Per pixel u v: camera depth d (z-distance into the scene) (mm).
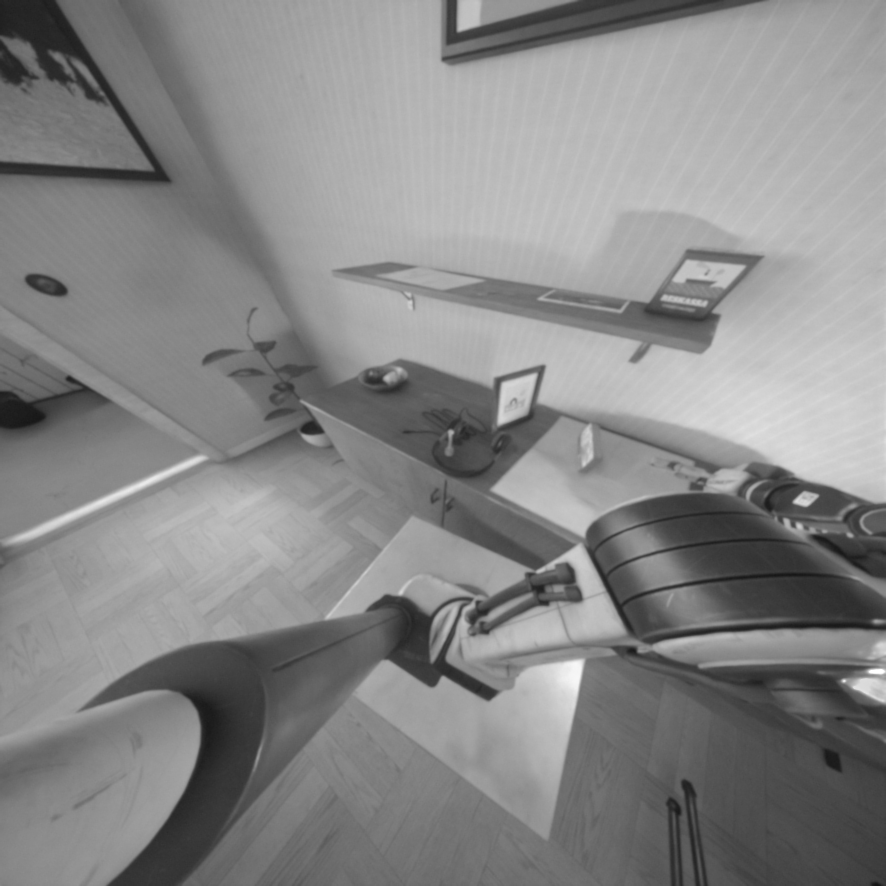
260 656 77
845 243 332
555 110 379
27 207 672
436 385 856
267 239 939
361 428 689
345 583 1045
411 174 539
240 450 1532
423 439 663
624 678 855
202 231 915
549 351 662
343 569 1084
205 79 630
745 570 73
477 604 198
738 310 427
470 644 201
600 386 656
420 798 675
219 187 877
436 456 580
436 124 461
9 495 1305
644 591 86
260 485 1386
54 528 1183
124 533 1175
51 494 1315
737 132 317
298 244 872
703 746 751
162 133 748
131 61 658
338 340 1187
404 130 492
